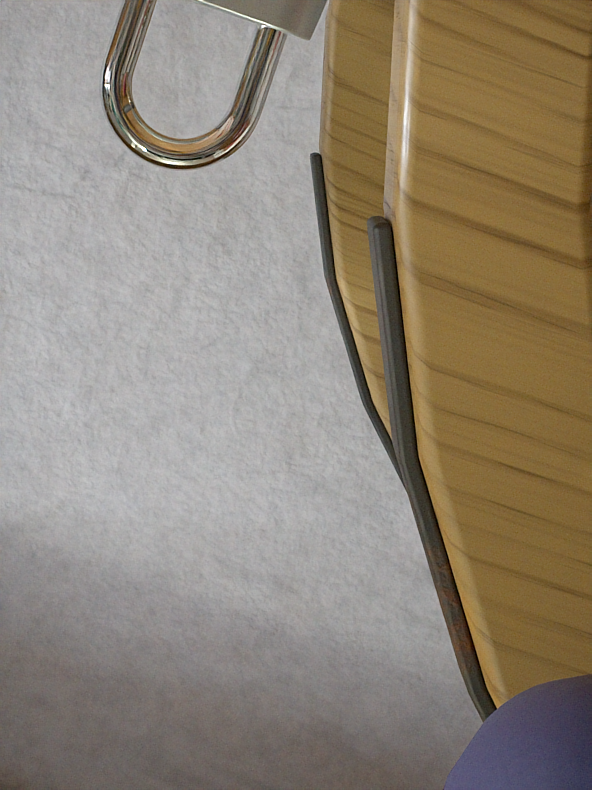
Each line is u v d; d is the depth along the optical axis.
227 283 0.693
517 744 0.085
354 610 0.707
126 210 0.690
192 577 0.705
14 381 0.696
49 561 0.704
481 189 0.321
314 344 0.696
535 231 0.323
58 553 0.704
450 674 0.710
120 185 0.689
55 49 0.683
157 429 0.699
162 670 0.709
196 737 0.712
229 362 0.696
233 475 0.701
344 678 0.710
